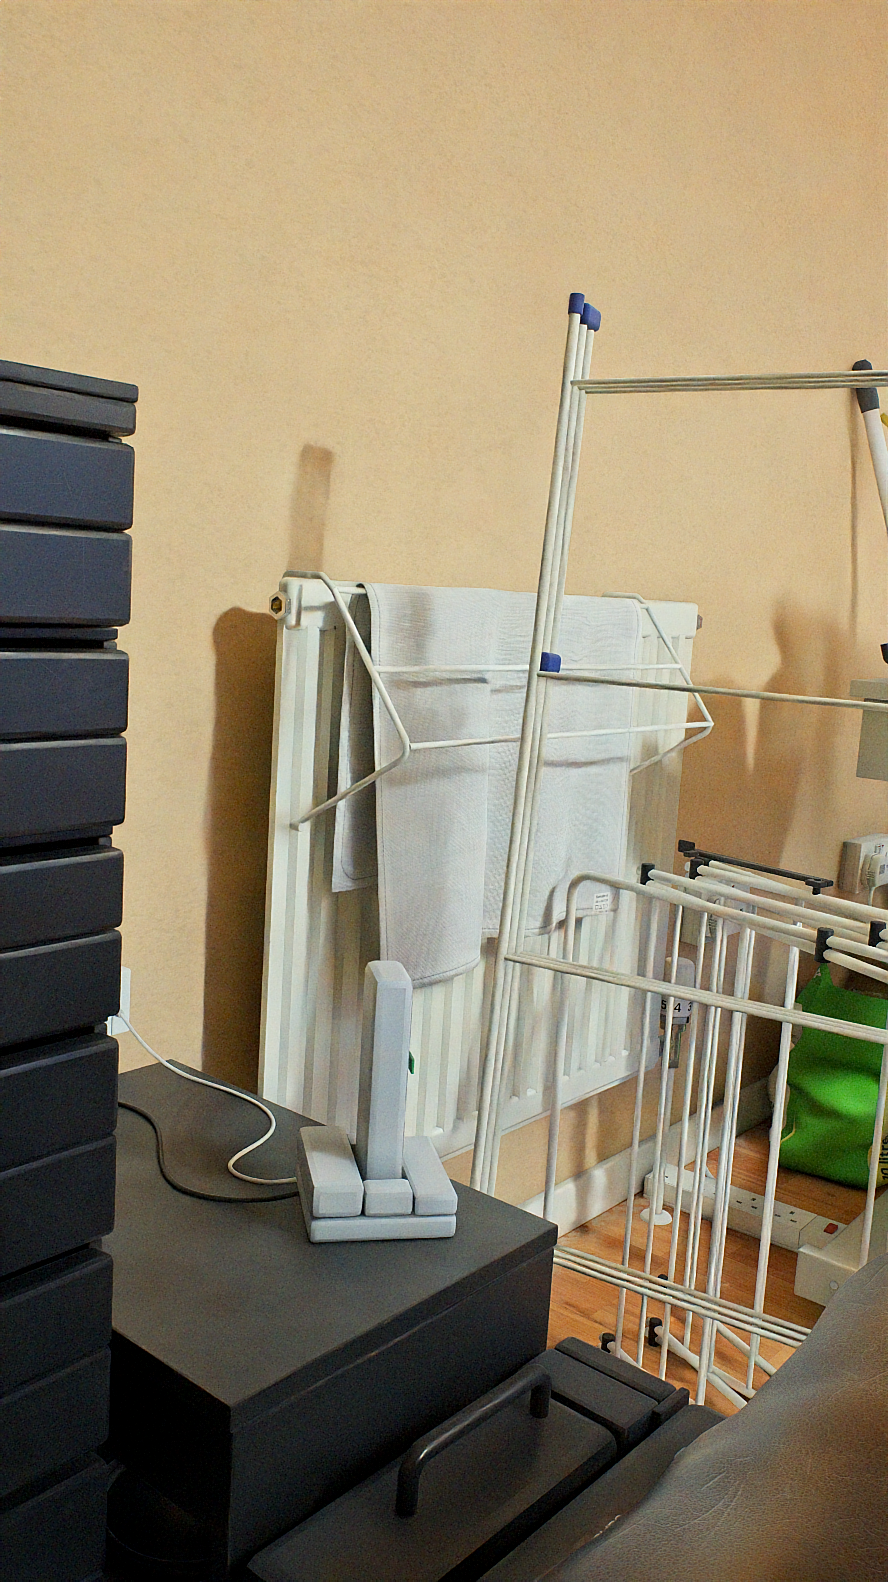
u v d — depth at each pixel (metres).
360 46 1.217
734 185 1.740
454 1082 1.414
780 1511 0.447
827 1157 1.963
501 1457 0.760
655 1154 1.405
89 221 1.032
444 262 1.342
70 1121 0.646
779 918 2.158
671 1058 1.780
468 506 1.423
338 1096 1.276
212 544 1.167
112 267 1.053
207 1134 0.996
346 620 1.114
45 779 0.609
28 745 0.600
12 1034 0.614
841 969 2.238
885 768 1.403
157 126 1.066
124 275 1.062
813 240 1.925
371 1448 0.765
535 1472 0.749
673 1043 1.775
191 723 1.178
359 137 1.231
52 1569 0.677
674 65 1.599
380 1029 0.852
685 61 1.615
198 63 1.087
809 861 2.216
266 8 1.131
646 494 1.684
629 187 1.564
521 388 1.463
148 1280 0.786
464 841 1.258
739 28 1.696
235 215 1.137
